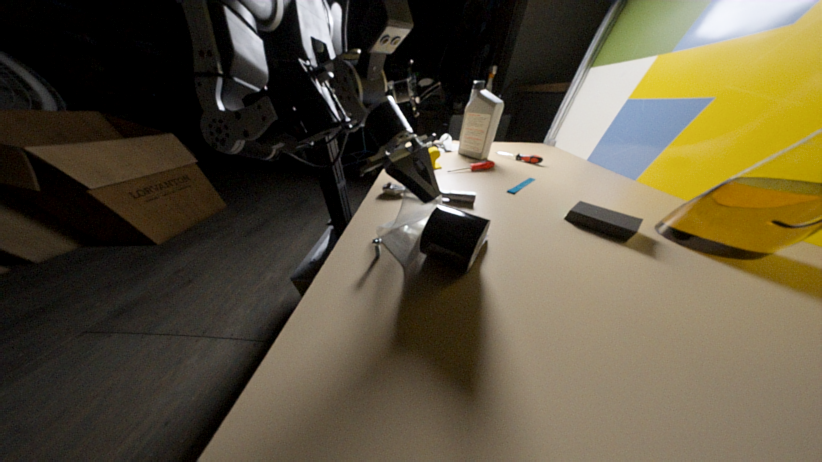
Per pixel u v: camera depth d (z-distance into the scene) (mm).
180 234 1616
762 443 165
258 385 180
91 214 1340
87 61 2712
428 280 280
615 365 198
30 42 2734
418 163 283
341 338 213
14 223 1302
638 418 169
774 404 184
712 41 489
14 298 1160
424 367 192
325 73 250
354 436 155
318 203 2074
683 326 233
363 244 344
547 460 148
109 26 3243
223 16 242
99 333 986
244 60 264
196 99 3664
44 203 1308
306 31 359
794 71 394
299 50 357
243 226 1715
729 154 437
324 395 174
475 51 2403
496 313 239
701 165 471
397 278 282
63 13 2952
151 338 956
